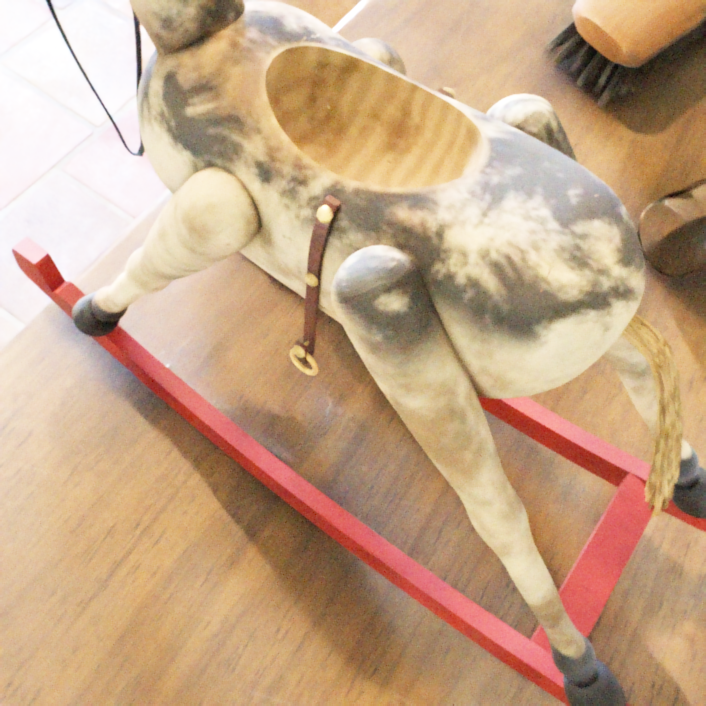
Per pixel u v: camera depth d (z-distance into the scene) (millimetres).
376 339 175
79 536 284
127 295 260
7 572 274
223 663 273
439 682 282
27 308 1294
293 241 197
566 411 341
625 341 238
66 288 303
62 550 281
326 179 185
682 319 375
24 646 265
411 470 317
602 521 282
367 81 208
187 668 270
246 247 214
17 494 287
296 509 299
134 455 301
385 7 440
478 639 268
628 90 438
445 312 178
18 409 301
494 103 420
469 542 307
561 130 206
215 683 269
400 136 211
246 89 193
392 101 209
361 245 183
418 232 176
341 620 286
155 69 205
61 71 1534
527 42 447
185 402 299
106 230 1386
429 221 176
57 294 303
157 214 352
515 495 207
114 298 268
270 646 278
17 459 293
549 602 221
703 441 346
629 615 305
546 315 170
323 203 184
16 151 1431
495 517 203
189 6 195
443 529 308
